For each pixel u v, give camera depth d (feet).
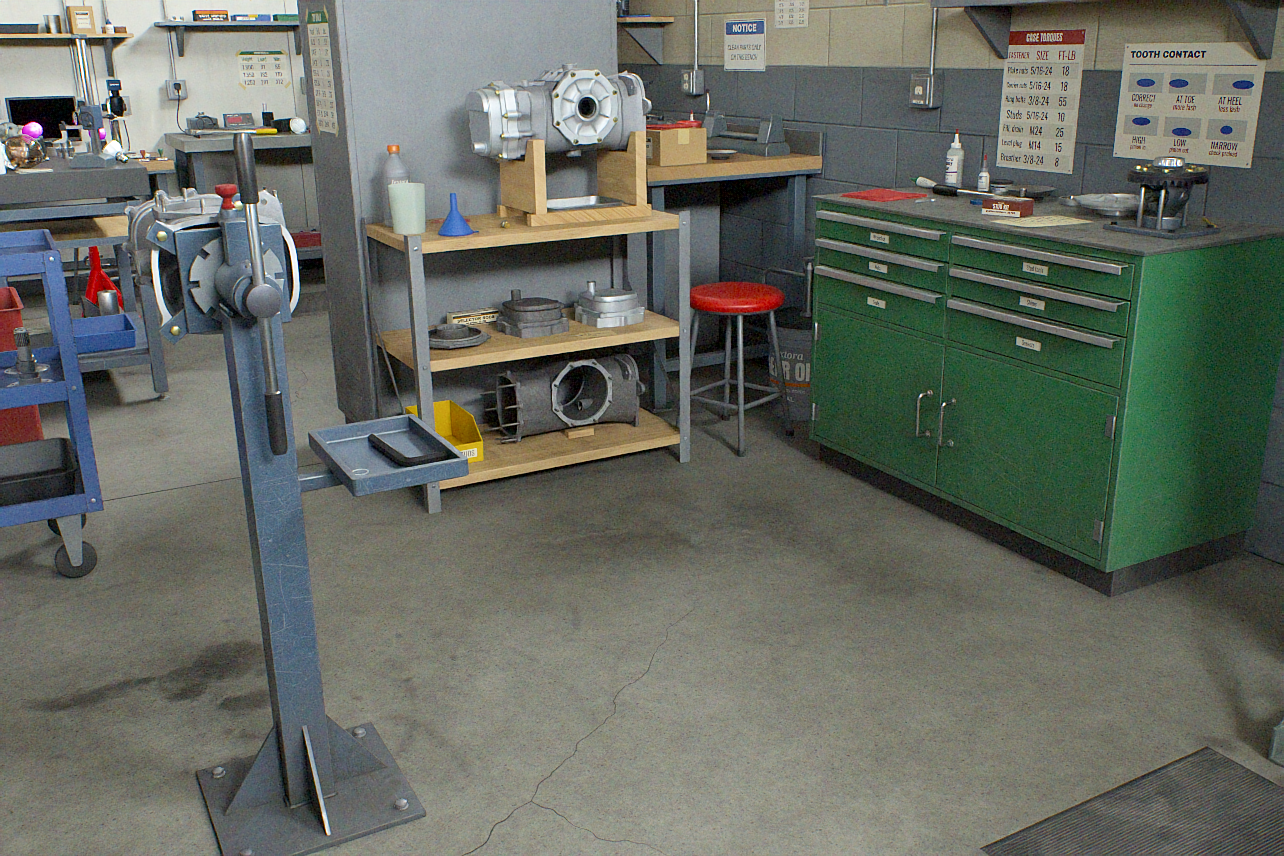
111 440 13.760
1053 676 8.367
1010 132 11.900
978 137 12.300
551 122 11.488
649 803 7.036
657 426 12.893
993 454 10.234
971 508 10.593
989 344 10.061
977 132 12.301
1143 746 7.530
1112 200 10.185
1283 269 9.394
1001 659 8.605
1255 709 7.925
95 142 14.423
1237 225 9.568
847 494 11.774
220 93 22.624
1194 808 6.896
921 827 6.787
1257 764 7.330
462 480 11.528
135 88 21.905
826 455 12.621
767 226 15.913
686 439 12.677
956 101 12.492
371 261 11.993
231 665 8.690
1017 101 11.756
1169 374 9.064
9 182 13.766
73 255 22.155
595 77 11.527
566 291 13.268
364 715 8.011
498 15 12.055
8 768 7.490
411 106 11.876
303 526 6.549
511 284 12.922
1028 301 9.592
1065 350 9.344
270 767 6.977
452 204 11.000
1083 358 9.200
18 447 10.659
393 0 11.517
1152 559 9.651
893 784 7.181
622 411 12.732
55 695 8.328
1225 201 9.971
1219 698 8.062
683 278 12.114
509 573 10.128
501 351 11.365
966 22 12.189
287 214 23.824
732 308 12.515
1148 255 8.552
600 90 11.607
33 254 9.232
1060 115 11.321
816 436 12.506
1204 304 9.039
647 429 12.798
